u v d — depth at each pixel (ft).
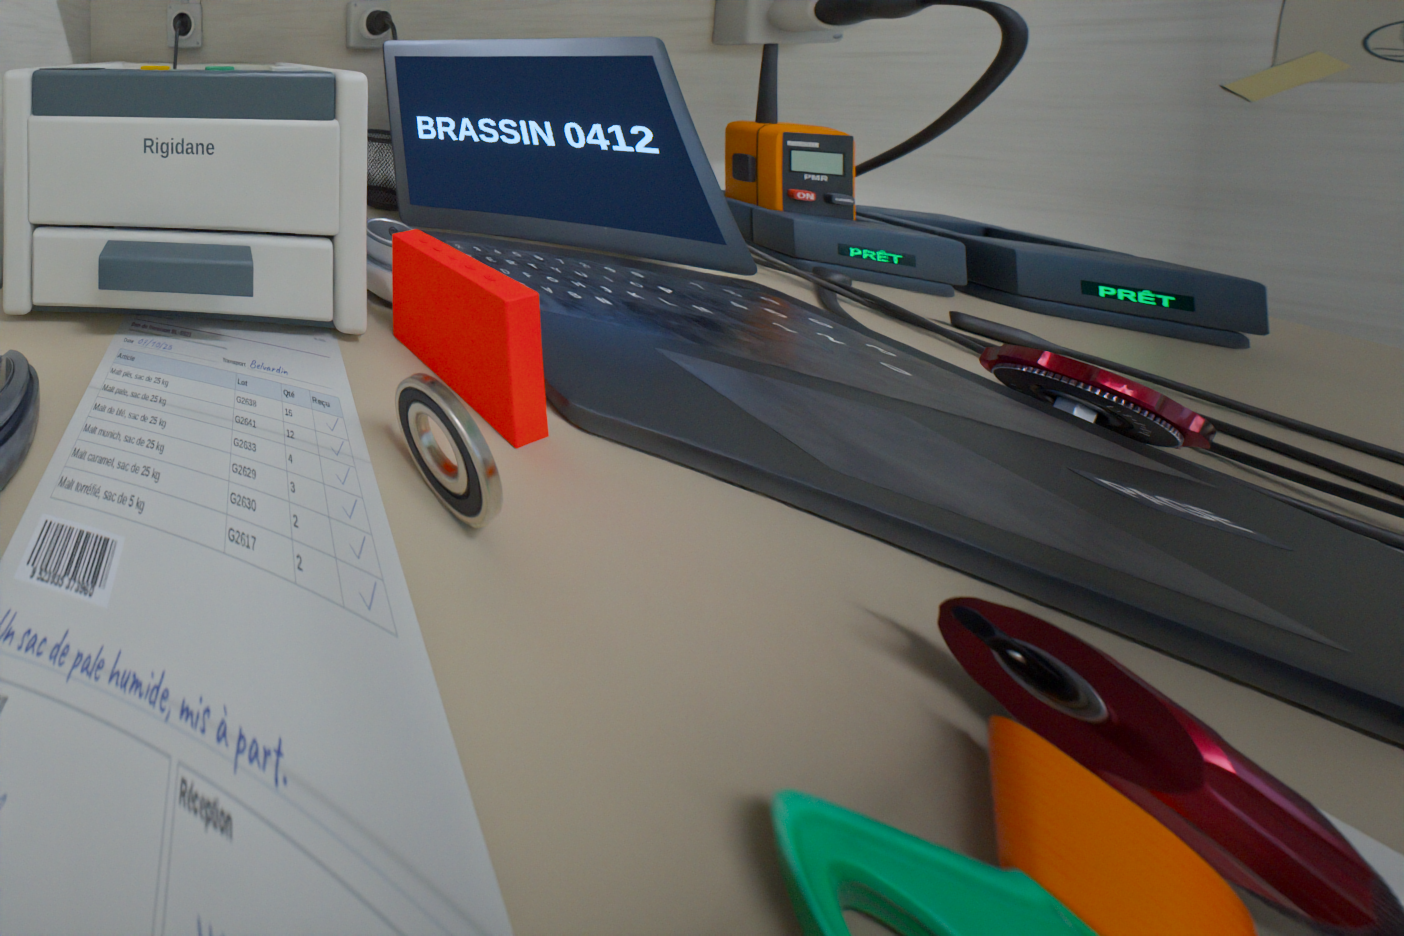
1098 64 2.031
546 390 0.935
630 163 1.572
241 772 0.488
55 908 0.445
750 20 2.015
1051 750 0.632
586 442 0.869
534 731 0.544
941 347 1.389
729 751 0.580
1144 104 2.027
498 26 2.204
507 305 0.819
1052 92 2.041
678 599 0.684
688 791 0.546
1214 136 2.020
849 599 0.750
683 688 0.609
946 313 1.567
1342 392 1.513
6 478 0.709
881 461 0.922
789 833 0.518
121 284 0.983
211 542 0.644
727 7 2.071
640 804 0.529
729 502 0.830
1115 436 1.120
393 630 0.582
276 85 1.033
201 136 1.048
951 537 0.828
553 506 0.750
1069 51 2.034
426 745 0.517
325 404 0.870
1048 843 0.573
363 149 1.016
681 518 0.783
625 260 1.496
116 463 0.749
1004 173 2.058
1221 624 0.820
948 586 0.809
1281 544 0.967
